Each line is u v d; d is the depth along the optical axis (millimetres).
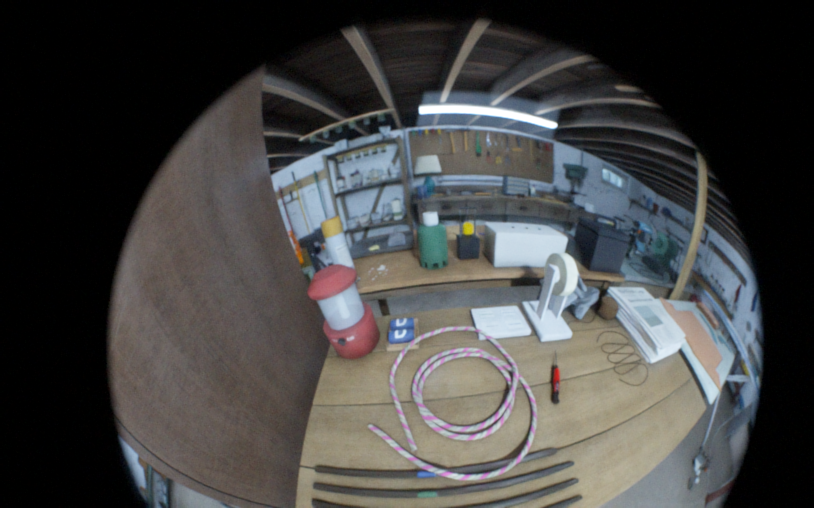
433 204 1757
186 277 116
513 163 1770
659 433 244
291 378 393
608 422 308
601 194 1870
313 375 490
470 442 335
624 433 280
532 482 269
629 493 602
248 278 262
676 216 1152
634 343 436
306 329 476
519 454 292
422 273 595
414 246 772
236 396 223
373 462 319
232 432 195
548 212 1778
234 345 232
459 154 1722
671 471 521
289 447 334
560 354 445
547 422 339
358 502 267
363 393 421
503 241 530
